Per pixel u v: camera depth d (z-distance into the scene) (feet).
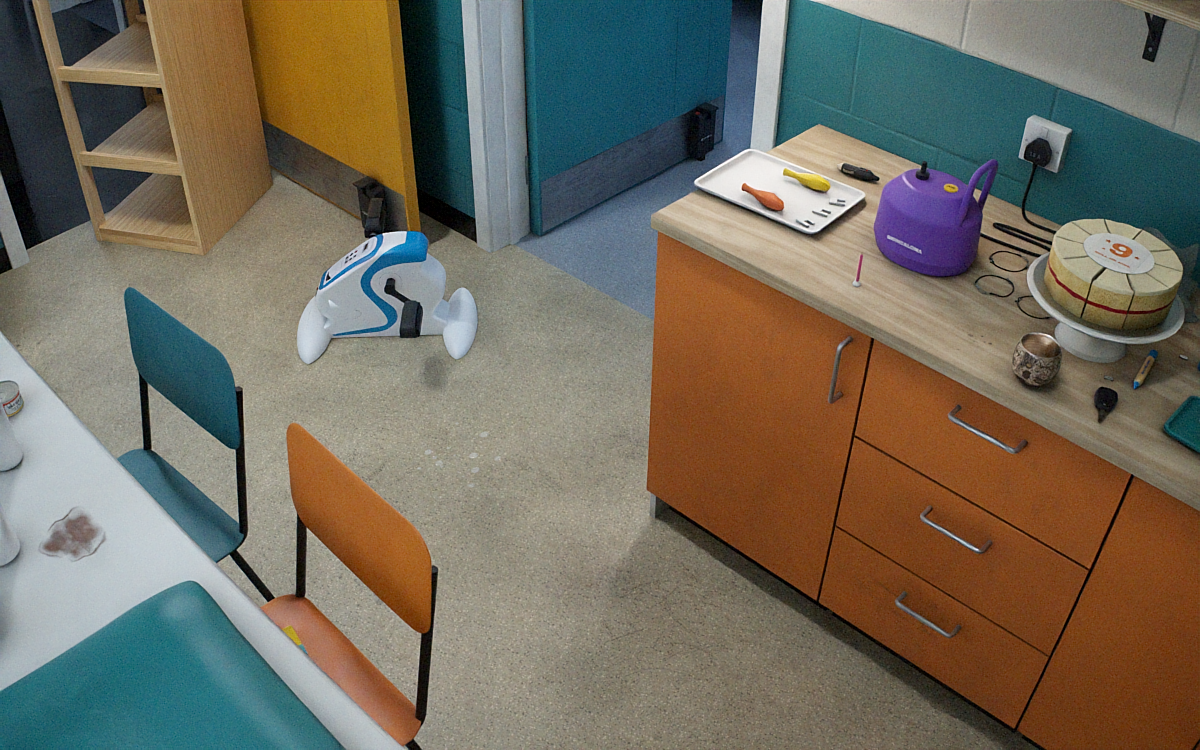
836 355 6.378
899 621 7.280
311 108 11.890
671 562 8.542
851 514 7.123
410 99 11.575
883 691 7.613
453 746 7.281
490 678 7.710
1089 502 5.713
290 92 12.053
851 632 8.016
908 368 6.201
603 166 12.240
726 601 8.248
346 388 10.109
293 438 5.707
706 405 7.643
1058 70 6.500
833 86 7.786
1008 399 5.710
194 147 11.214
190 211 11.454
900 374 6.265
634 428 9.711
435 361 10.412
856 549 7.250
